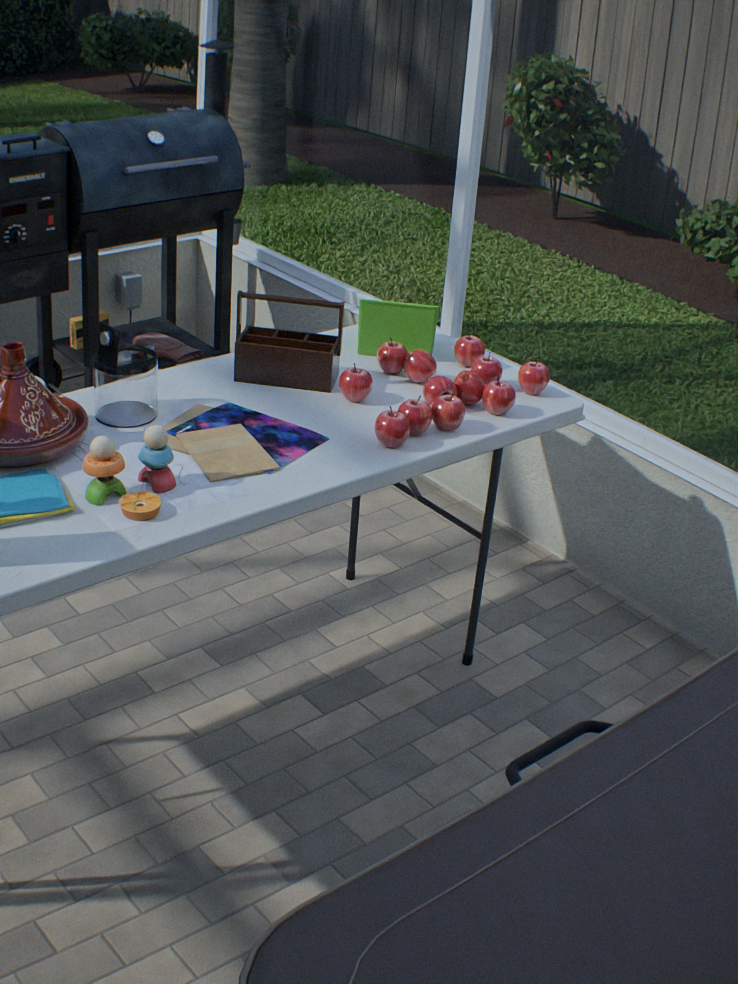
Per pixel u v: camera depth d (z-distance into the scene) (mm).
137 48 9821
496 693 2928
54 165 3456
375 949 1059
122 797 2497
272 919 2227
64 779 2527
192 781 2564
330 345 2664
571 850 1190
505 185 7719
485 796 2591
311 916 1093
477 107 3327
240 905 2253
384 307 2809
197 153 3743
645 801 1263
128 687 2838
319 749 2696
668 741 1360
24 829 2376
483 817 1233
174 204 3749
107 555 1998
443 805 2557
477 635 3146
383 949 1059
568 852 1188
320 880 2332
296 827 2464
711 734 1373
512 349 5012
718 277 6272
